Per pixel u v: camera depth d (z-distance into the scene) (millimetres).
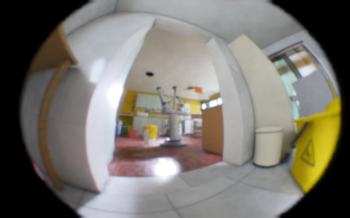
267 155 401
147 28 622
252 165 482
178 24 744
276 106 551
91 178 165
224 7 379
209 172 511
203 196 243
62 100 182
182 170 571
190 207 168
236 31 897
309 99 245
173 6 482
